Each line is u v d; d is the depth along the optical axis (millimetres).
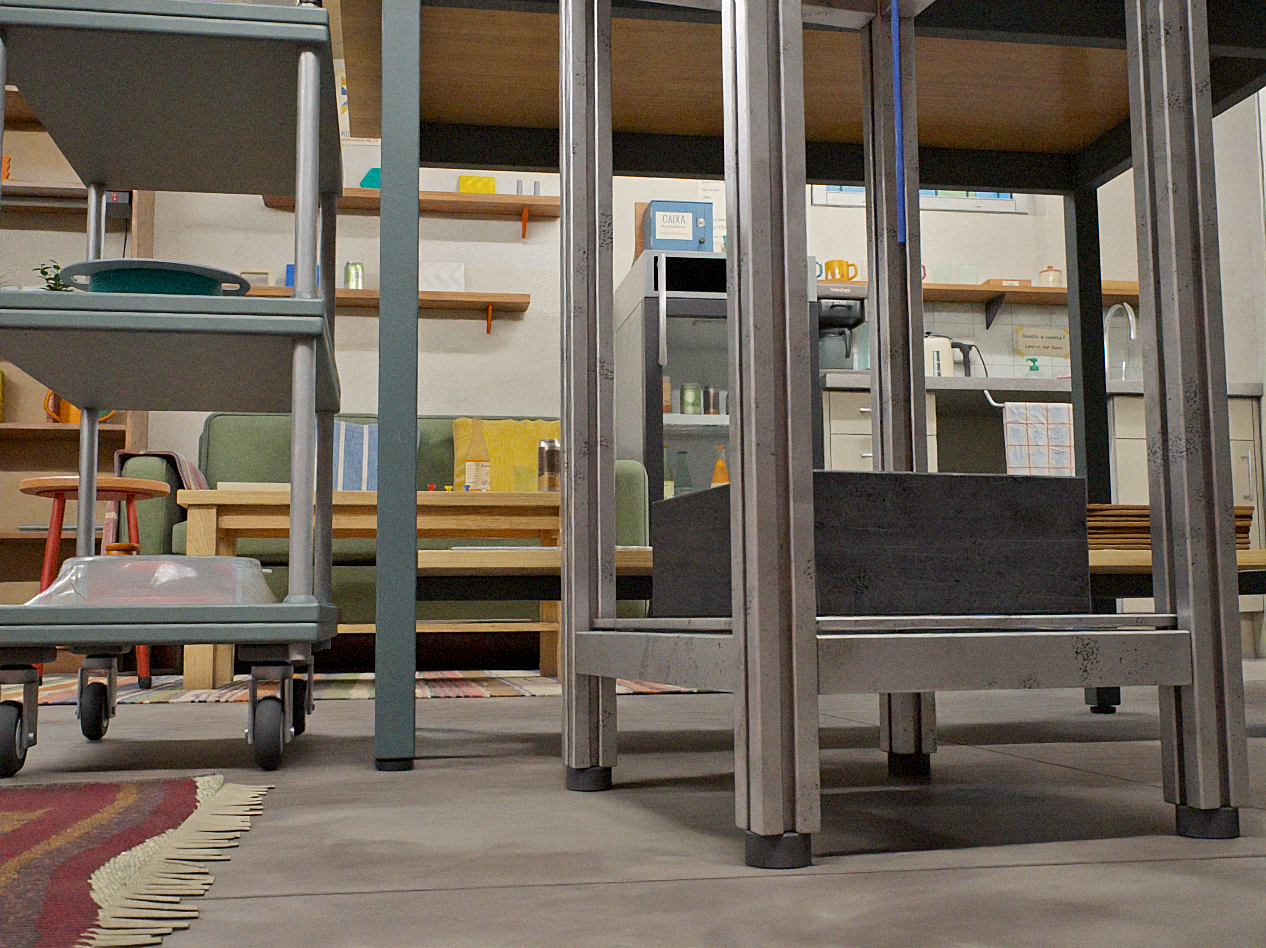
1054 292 5018
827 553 967
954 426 5116
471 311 4867
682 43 1790
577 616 1247
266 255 4771
